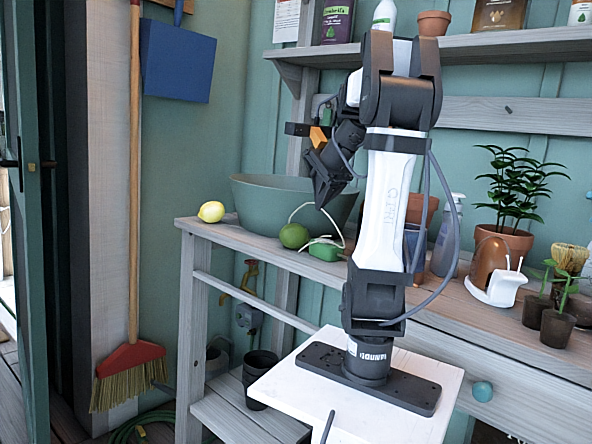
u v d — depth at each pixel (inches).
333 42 46.21
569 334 22.70
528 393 23.20
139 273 57.66
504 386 24.03
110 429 58.71
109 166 50.74
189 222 43.70
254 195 39.89
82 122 48.81
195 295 46.17
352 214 53.98
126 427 58.92
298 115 54.06
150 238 57.81
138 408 62.35
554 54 33.98
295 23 56.37
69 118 51.22
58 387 64.92
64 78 52.58
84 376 56.58
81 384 57.64
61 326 62.57
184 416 49.39
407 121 20.00
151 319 60.76
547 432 22.76
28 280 35.57
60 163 56.33
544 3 37.76
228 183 66.34
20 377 68.38
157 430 59.80
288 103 59.38
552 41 30.34
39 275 35.95
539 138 38.68
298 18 55.95
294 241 36.28
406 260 21.65
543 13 37.89
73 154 51.51
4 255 107.39
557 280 24.49
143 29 48.41
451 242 33.36
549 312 23.34
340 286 30.96
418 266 30.67
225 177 65.62
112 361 53.32
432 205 40.04
